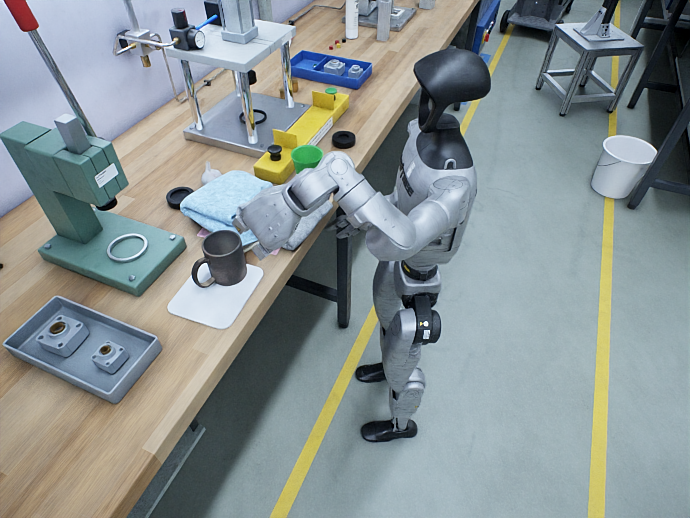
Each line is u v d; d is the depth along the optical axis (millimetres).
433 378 1819
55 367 854
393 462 1594
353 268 2227
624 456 1613
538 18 4253
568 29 3141
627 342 1942
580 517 1478
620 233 2412
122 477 725
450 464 1590
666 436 1663
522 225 2451
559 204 2575
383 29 1920
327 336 1953
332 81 1654
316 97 1440
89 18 1223
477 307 2066
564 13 4709
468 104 3368
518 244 2350
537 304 2080
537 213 2520
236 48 1211
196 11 1580
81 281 1007
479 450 1624
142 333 872
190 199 1095
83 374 844
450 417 1708
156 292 986
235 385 1793
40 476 725
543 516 1479
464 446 1634
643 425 1691
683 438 1658
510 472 1573
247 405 1736
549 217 2497
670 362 1876
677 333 1975
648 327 1996
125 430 777
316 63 1779
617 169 2482
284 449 1622
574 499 1515
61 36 1167
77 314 938
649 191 2662
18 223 1136
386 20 1888
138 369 833
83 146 827
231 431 1666
